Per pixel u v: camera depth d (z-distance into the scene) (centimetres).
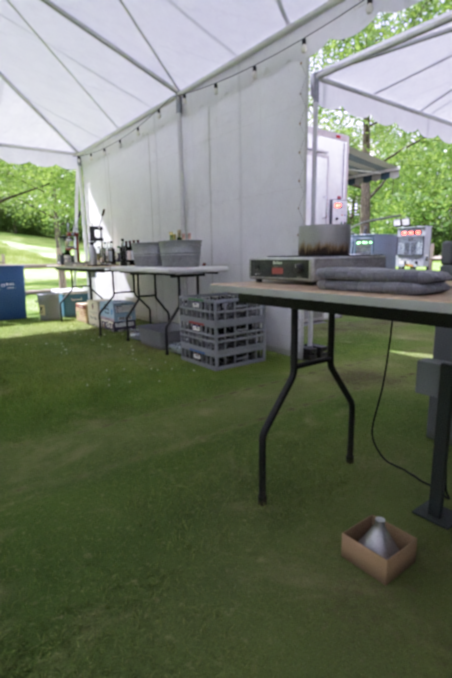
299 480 163.9
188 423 221.4
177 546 127.7
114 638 97.2
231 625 100.1
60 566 120.2
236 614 103.2
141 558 122.8
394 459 179.3
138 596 109.1
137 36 362.3
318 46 291.9
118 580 114.6
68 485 162.9
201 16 319.9
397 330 477.1
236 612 103.8
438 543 127.2
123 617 102.8
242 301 145.0
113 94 465.3
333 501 149.6
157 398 261.1
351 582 112.6
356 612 103.2
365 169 679.8
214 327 314.2
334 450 188.4
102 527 137.2
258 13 303.3
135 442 199.7
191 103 417.0
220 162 394.2
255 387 279.8
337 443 195.3
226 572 116.9
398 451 186.5
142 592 110.4
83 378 306.9
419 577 114.0
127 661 91.6
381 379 293.1
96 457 185.3
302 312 336.7
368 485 159.6
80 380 302.0
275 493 155.2
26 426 220.8
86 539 131.5
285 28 304.5
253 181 362.7
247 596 108.6
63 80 462.5
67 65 431.3
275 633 97.8
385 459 176.5
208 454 186.5
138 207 537.5
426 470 169.9
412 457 180.8
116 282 624.6
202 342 331.5
